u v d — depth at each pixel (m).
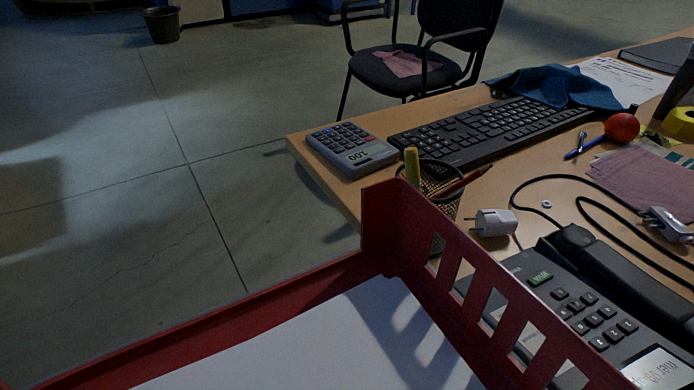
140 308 1.294
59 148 2.016
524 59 3.088
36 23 3.540
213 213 1.656
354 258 0.278
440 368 0.218
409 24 3.704
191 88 2.571
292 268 1.438
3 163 1.904
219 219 1.629
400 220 0.271
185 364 0.221
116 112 2.318
